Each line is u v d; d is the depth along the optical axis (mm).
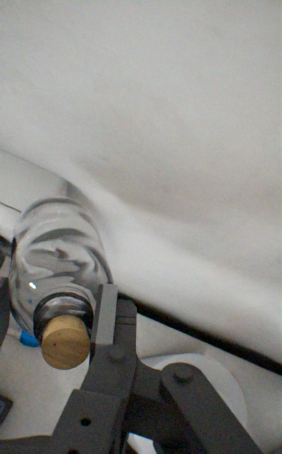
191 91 174
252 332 480
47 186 295
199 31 146
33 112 236
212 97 172
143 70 174
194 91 173
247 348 564
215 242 299
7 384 498
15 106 237
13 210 287
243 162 203
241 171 211
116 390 132
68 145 254
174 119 194
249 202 234
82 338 160
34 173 296
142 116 201
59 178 298
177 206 271
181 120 193
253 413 532
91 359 154
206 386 137
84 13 159
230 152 200
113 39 165
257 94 162
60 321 162
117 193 288
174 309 524
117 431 124
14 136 271
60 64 190
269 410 535
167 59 163
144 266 413
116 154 242
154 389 141
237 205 242
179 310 519
